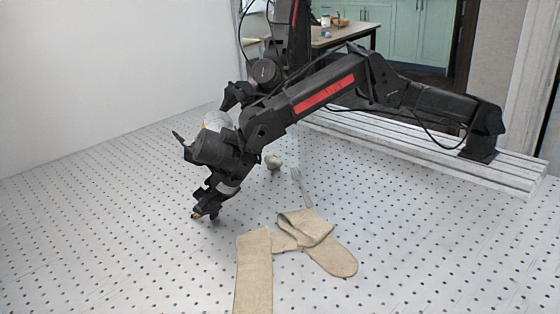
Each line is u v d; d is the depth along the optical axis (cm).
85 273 70.5
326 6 499.8
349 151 102.7
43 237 81.3
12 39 98.2
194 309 61.1
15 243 80.3
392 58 458.1
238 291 63.1
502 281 60.6
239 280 65.2
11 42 98.2
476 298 58.3
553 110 112.8
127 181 99.1
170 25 126.6
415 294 59.9
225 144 66.7
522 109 105.7
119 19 114.9
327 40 292.7
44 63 104.7
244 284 64.3
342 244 71.3
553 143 116.0
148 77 126.7
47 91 107.3
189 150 71.1
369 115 112.7
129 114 126.0
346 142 107.4
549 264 62.8
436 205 79.0
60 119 111.8
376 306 58.6
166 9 124.0
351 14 477.2
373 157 98.7
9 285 69.6
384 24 449.0
